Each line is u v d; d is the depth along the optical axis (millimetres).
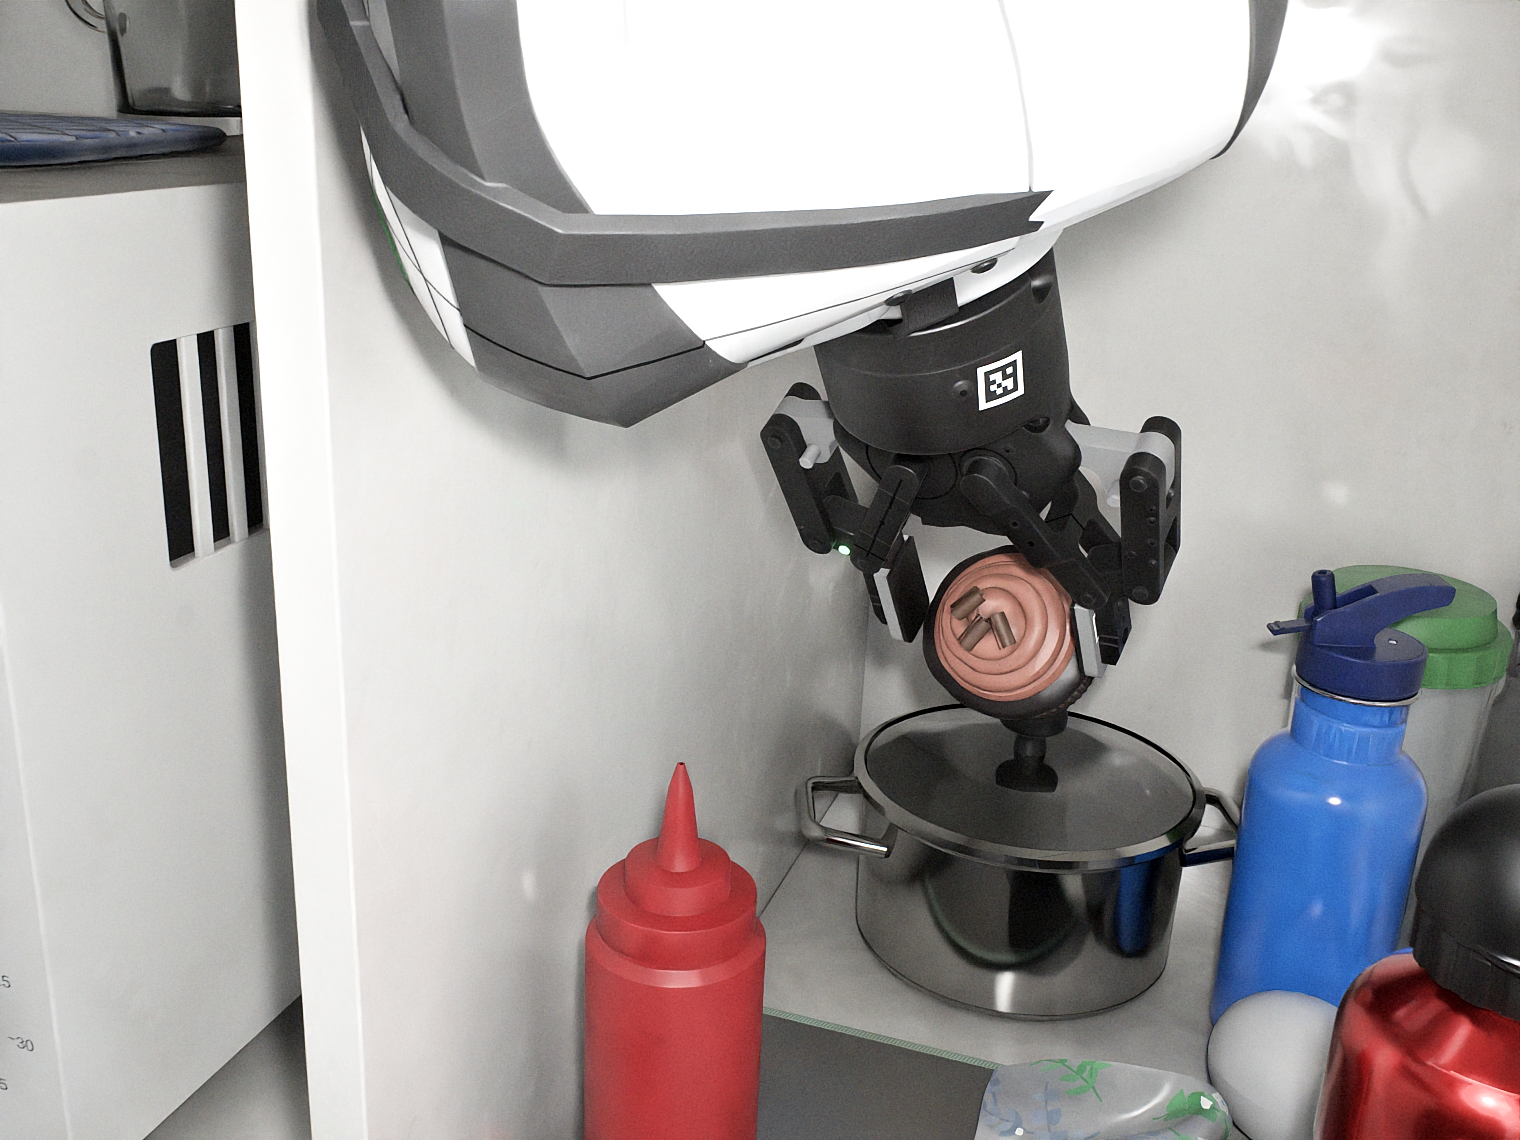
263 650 581
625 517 508
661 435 528
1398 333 750
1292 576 803
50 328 454
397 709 381
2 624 454
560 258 242
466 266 255
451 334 282
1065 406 451
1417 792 610
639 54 240
